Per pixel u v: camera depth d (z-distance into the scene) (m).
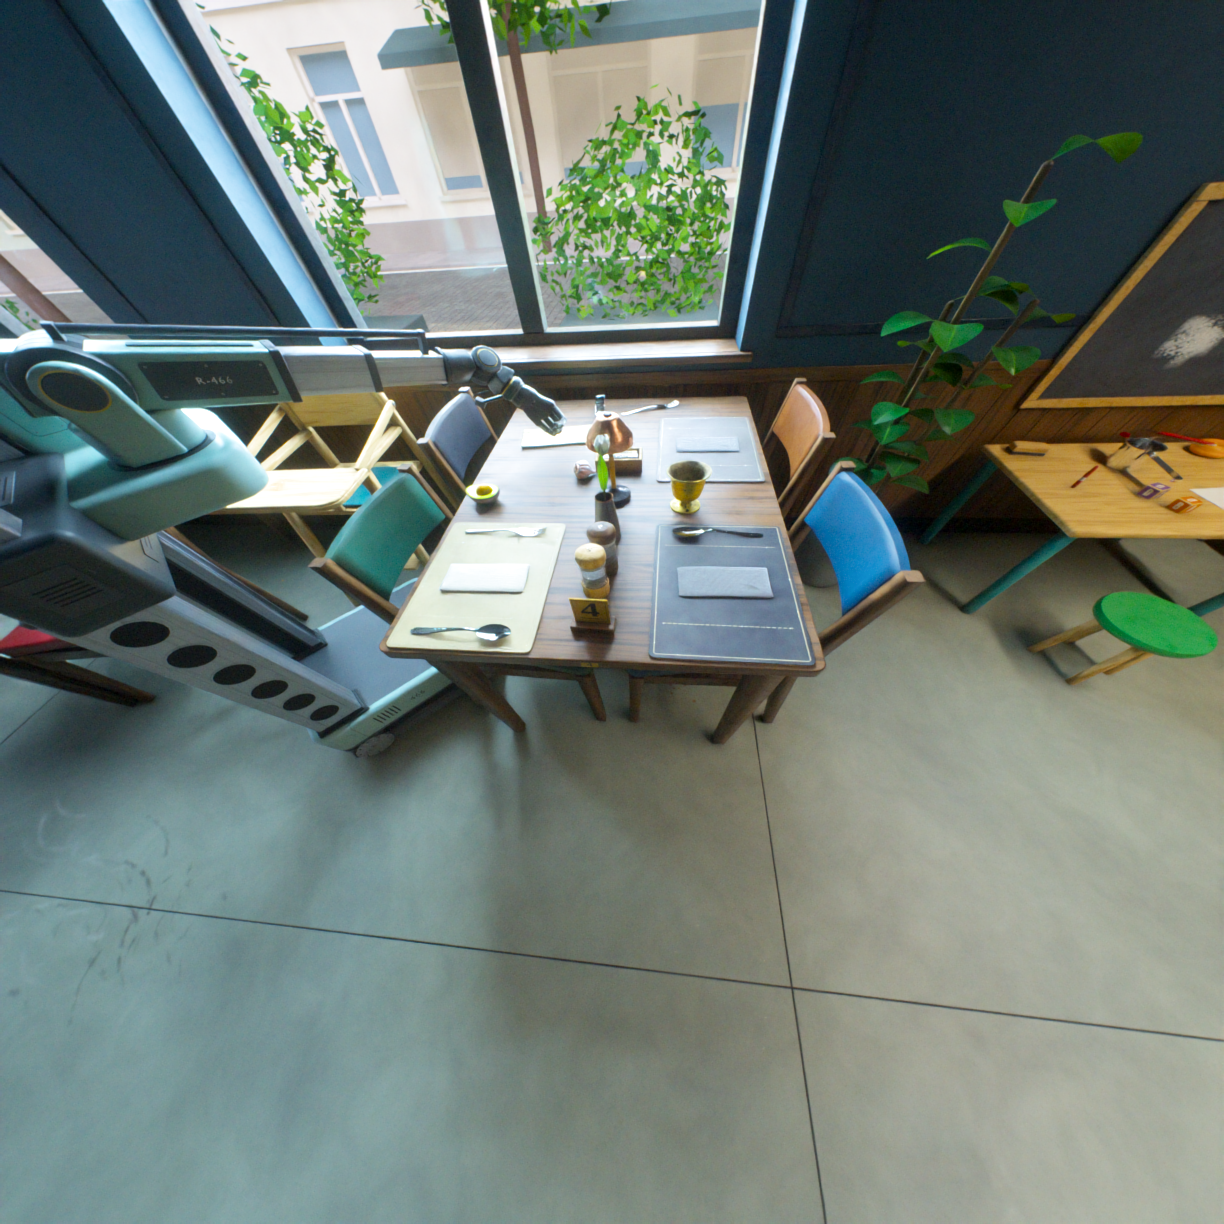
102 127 0.948
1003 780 1.142
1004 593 1.588
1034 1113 0.759
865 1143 0.748
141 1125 0.813
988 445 1.423
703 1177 0.733
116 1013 0.926
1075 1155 0.726
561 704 1.380
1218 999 0.841
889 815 1.100
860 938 0.937
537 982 0.919
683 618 0.708
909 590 0.626
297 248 1.231
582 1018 0.877
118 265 1.190
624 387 1.382
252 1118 0.811
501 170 1.052
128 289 1.243
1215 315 1.078
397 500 0.906
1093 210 0.937
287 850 1.130
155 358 0.591
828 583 1.628
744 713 0.952
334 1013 0.905
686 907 0.994
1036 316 0.884
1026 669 1.365
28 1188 0.769
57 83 0.895
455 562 0.843
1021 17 0.735
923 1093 0.782
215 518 2.178
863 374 1.281
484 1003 0.902
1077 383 1.250
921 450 1.162
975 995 0.865
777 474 1.643
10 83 0.900
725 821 1.114
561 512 0.947
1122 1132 0.739
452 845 1.114
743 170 1.018
